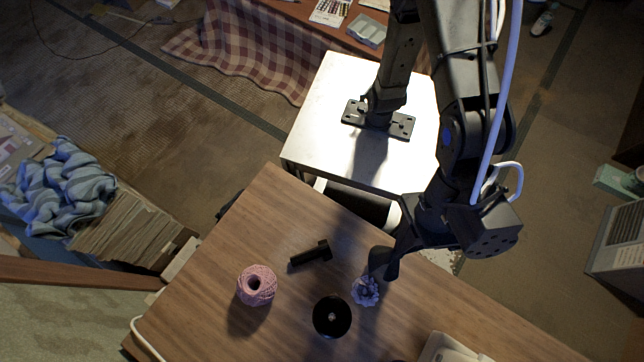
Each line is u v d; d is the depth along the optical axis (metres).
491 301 0.650
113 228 0.949
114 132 1.658
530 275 1.356
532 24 1.903
